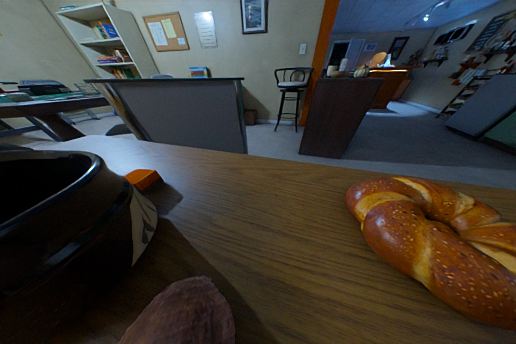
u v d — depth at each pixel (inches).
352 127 48.17
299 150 61.01
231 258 3.90
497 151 63.28
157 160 8.55
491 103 68.03
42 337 2.32
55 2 85.73
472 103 76.18
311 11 60.61
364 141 74.21
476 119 72.45
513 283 2.51
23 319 2.03
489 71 95.62
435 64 143.47
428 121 105.14
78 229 2.36
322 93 43.45
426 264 2.97
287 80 81.38
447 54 132.31
